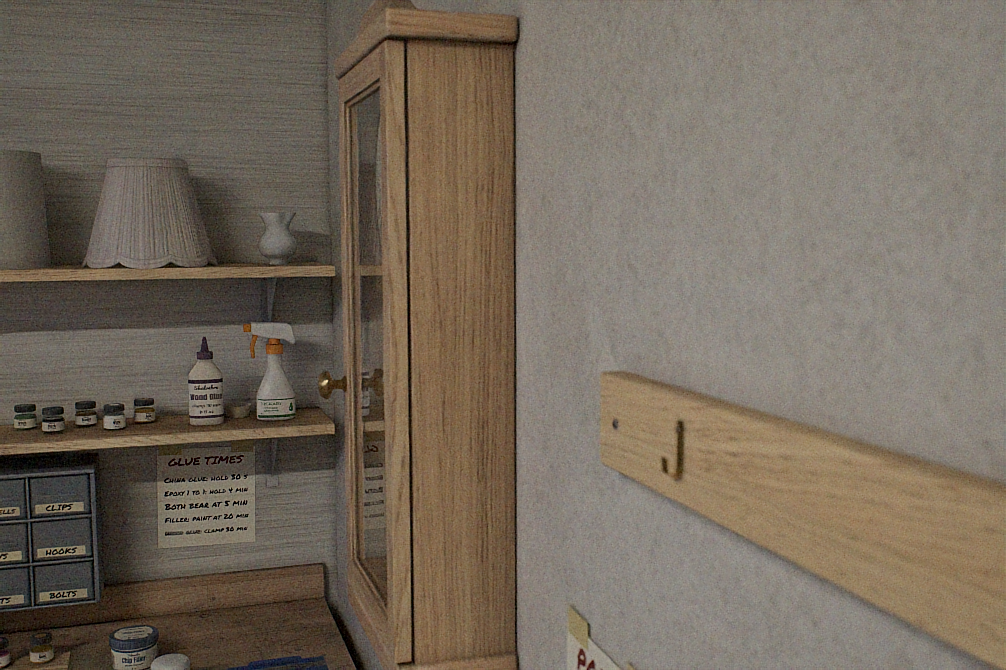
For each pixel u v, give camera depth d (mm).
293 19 2071
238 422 1981
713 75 649
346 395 1235
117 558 2058
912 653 492
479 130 998
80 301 1996
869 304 513
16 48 1923
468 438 1022
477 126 997
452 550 1027
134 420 1971
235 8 2036
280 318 2115
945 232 462
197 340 2069
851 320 527
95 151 1980
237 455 2111
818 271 552
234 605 2116
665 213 717
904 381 491
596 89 822
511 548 1046
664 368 726
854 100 519
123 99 1987
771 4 586
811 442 526
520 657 1050
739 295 629
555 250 919
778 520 557
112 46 1973
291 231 2107
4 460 1957
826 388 549
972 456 451
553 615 955
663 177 718
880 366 507
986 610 417
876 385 510
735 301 633
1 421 1971
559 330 917
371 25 1011
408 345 1007
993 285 436
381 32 968
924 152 473
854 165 521
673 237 707
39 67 1938
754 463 578
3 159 1741
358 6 1760
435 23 960
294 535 2164
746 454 586
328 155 2116
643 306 755
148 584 2060
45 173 1957
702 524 682
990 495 413
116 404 1917
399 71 969
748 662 633
